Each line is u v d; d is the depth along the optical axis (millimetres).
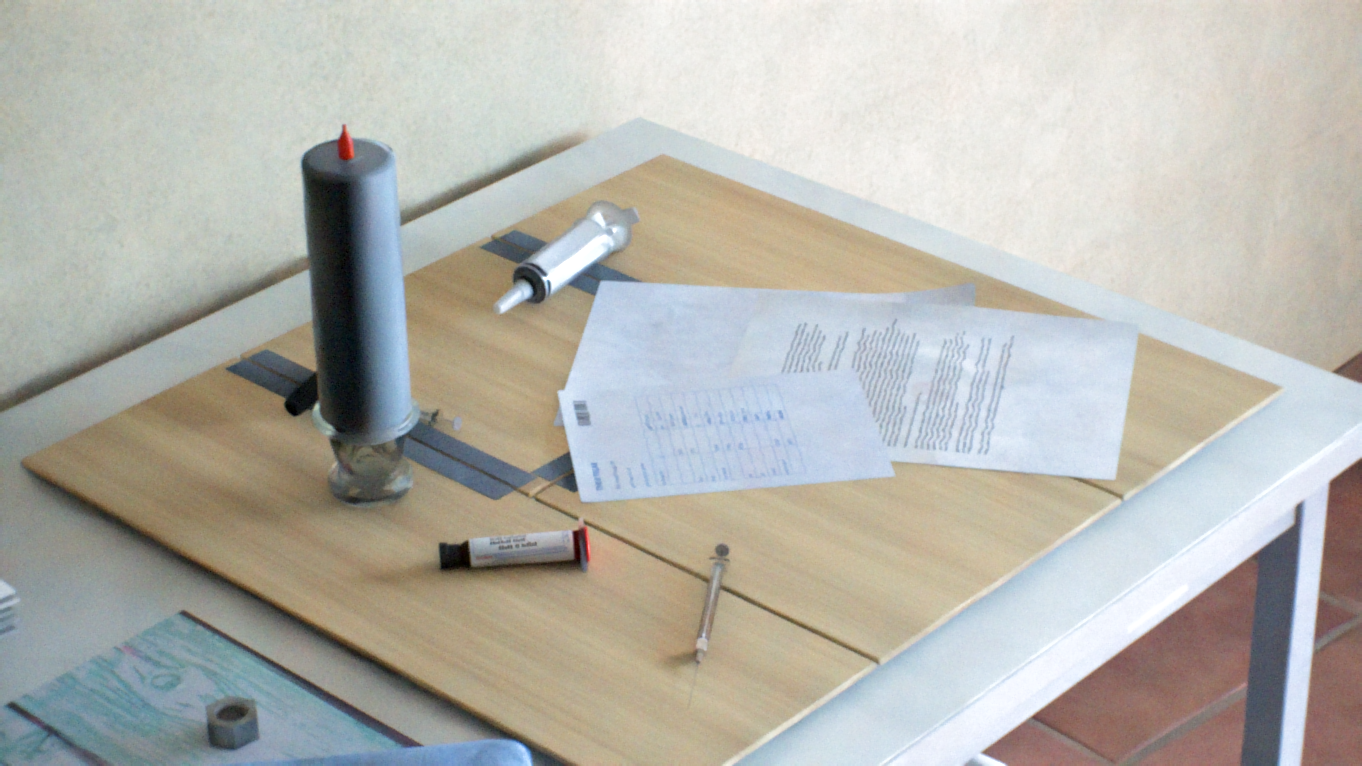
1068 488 2085
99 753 1856
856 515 2059
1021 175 3180
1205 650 3477
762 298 2317
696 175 2515
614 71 2660
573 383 2219
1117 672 3443
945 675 1919
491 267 2379
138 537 2072
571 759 1827
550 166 2565
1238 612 3542
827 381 2213
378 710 1895
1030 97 3148
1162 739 3335
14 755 1855
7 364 2257
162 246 2336
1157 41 3296
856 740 1861
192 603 2001
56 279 2267
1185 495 2100
